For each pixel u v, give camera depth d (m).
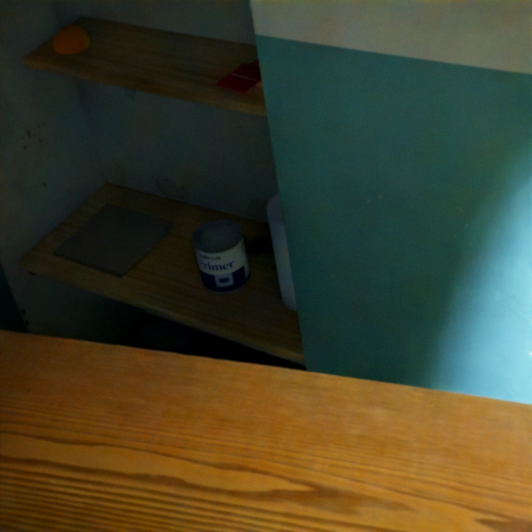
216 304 2.024
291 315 1.966
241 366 1.117
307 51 1.357
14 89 2.105
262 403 1.069
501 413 1.014
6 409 1.117
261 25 1.373
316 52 1.350
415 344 1.614
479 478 0.956
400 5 1.236
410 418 1.025
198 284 2.082
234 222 2.039
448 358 1.592
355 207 1.492
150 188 2.363
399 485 0.962
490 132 1.281
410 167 1.387
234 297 2.033
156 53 1.939
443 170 1.359
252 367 1.113
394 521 0.932
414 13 1.232
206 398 1.086
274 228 1.854
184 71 1.867
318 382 1.081
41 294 2.331
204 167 2.211
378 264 1.543
